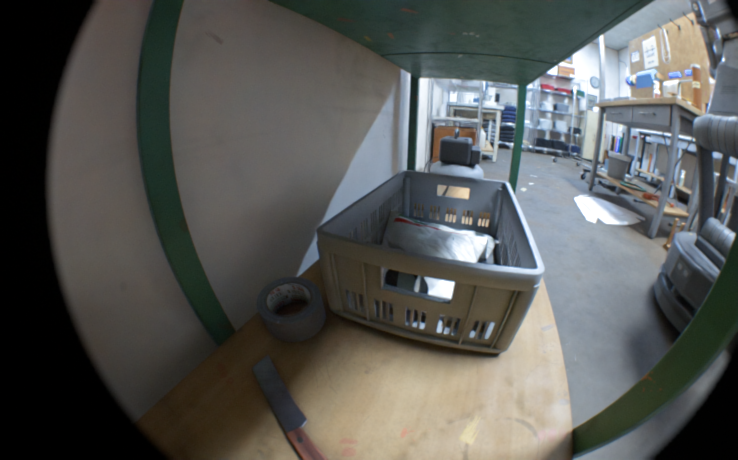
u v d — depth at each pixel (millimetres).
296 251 529
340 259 290
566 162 3561
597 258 769
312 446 108
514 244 360
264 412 137
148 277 153
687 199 1543
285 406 152
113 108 88
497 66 684
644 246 781
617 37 2699
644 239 850
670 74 786
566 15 240
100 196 81
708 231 258
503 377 221
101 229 79
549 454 85
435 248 383
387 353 271
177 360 155
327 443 123
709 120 205
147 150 125
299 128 496
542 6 240
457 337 272
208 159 276
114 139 100
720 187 287
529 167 2767
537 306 350
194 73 212
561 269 736
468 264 232
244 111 335
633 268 639
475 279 230
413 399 199
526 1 241
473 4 289
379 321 306
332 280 303
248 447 77
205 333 239
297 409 154
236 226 346
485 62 658
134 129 132
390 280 380
